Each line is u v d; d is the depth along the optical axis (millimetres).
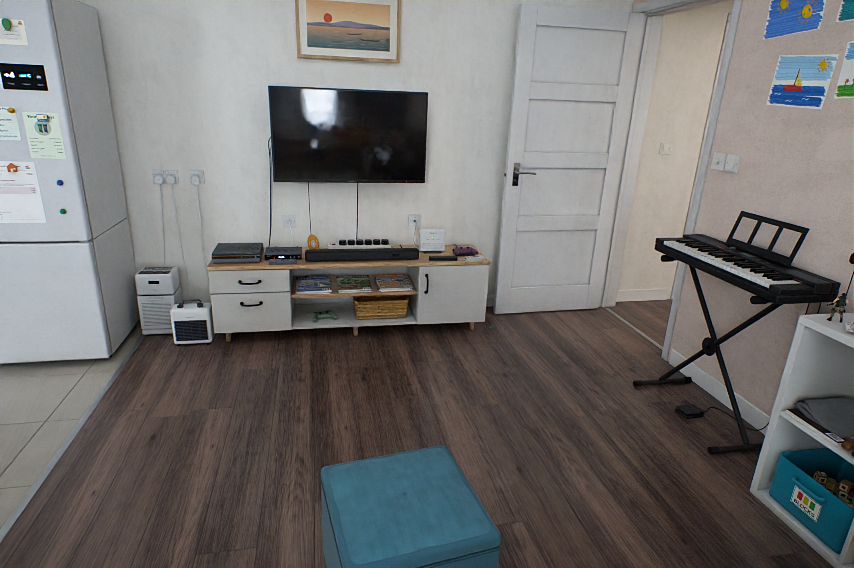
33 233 2657
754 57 2559
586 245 3854
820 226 2249
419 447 2354
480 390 2839
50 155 2559
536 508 2026
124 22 2999
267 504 1994
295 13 3122
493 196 3748
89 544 1794
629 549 1856
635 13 3370
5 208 2597
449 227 3761
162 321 3303
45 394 2652
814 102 2259
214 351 3154
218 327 3184
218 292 3116
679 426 2587
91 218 2757
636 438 2479
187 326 3169
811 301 2090
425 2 3259
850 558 1789
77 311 2820
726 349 2784
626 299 4225
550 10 3247
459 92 3471
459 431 2479
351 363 3073
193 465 2187
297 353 3168
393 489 1535
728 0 3613
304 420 2517
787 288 2051
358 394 2755
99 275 2843
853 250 2106
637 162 3757
